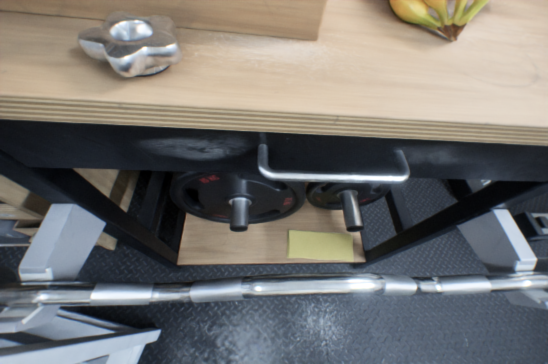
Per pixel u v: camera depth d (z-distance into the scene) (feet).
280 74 0.608
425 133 0.622
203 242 2.696
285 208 2.372
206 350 2.499
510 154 0.868
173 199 2.051
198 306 2.703
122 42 0.489
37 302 0.890
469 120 0.593
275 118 0.556
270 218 2.577
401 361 2.638
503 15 0.998
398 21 0.854
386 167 0.918
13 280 1.001
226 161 0.845
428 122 0.586
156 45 0.501
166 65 0.536
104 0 0.606
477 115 0.608
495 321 2.971
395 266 3.203
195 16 0.645
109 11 0.628
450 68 0.718
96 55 0.507
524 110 0.643
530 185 1.152
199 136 0.722
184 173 1.724
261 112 0.538
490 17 0.970
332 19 0.805
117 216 1.421
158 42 0.505
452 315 2.953
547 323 3.027
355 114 0.559
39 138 0.706
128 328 2.177
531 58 0.814
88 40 0.485
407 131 0.613
